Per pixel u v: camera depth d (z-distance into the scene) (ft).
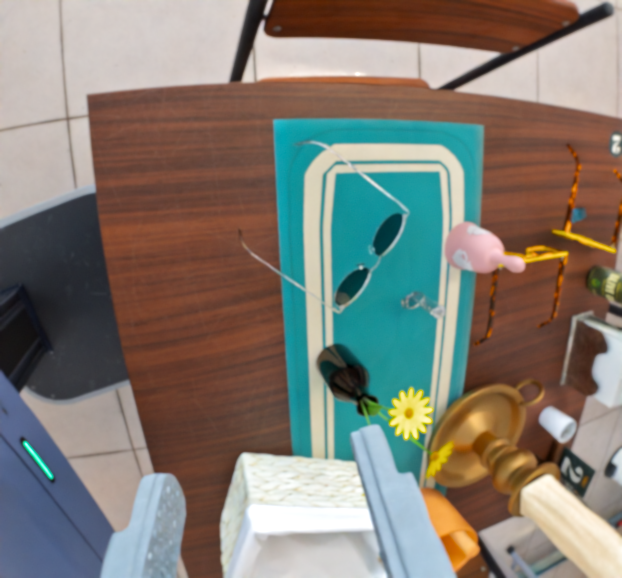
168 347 1.502
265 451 1.770
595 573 1.161
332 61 3.615
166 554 0.378
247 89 1.301
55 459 0.920
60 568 0.795
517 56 1.811
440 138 1.540
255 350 1.606
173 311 1.467
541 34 1.544
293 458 1.770
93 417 4.026
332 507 1.506
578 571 9.348
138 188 1.303
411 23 1.472
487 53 3.995
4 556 0.745
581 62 4.358
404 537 0.306
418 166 1.552
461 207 1.662
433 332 1.816
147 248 1.373
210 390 1.605
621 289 1.785
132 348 1.463
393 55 3.745
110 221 1.308
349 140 1.446
